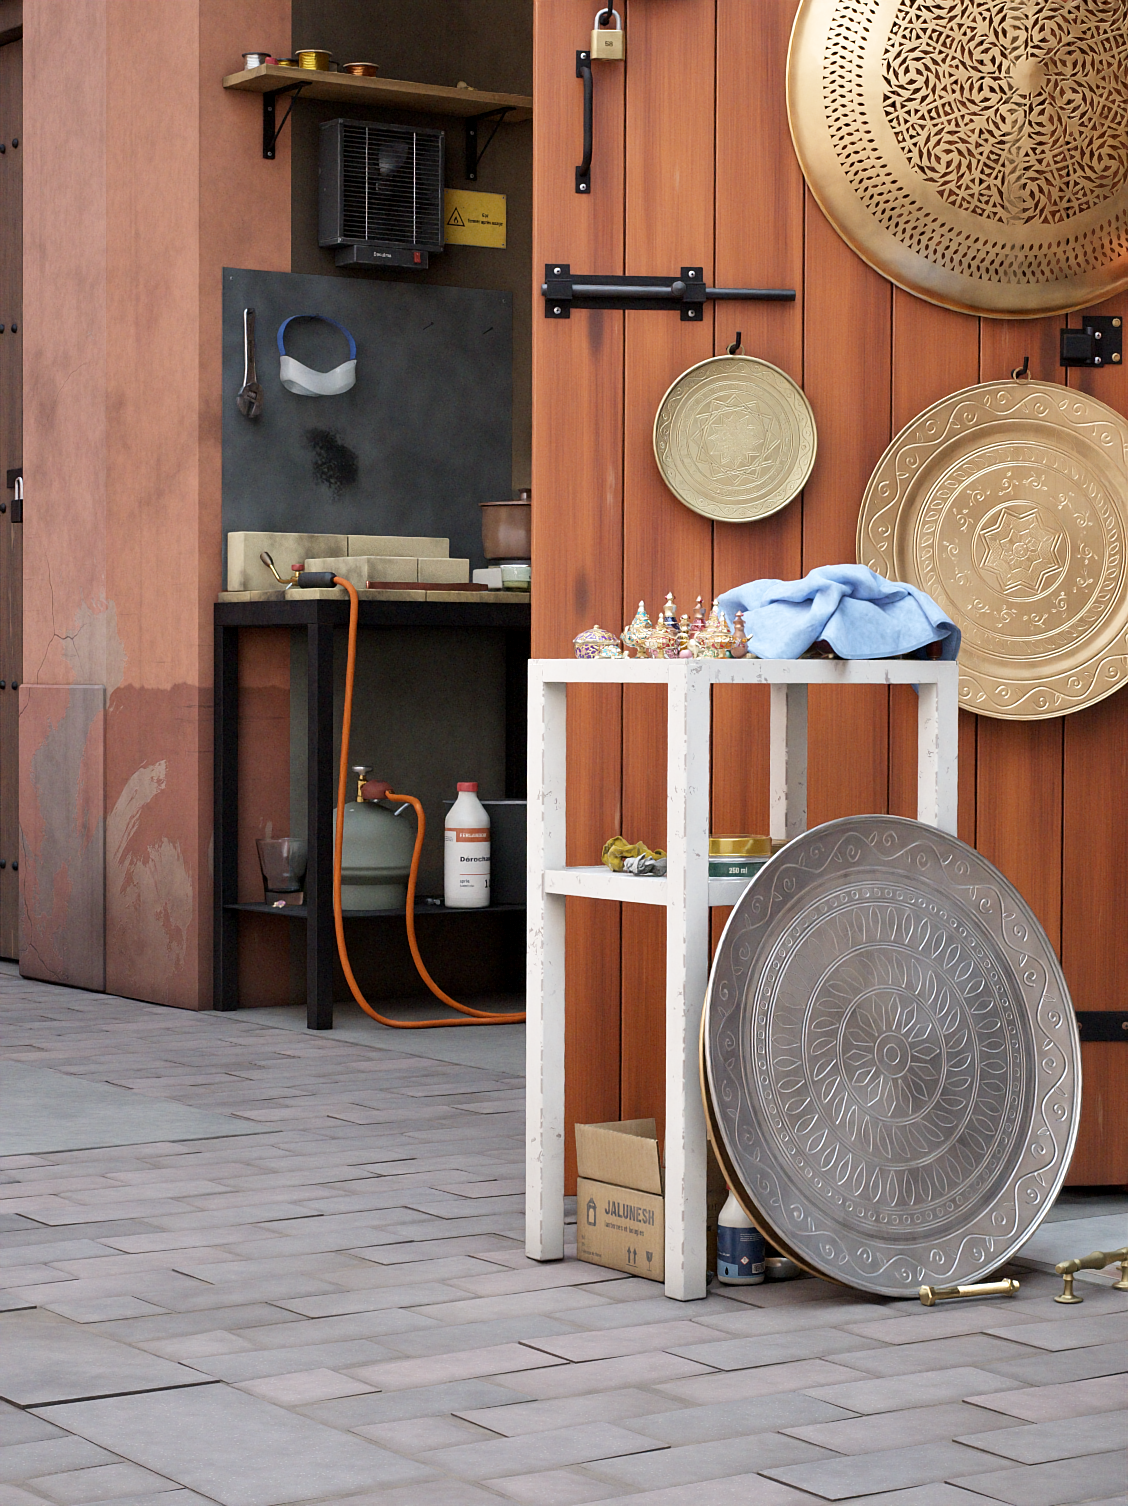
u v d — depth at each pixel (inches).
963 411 147.88
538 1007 135.70
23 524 260.88
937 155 148.49
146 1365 115.31
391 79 243.30
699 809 127.07
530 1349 118.30
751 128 147.21
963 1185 131.31
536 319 146.04
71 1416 107.25
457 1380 113.72
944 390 148.85
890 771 149.02
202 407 234.85
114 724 247.09
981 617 148.19
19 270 269.43
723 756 147.85
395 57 243.46
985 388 147.98
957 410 147.82
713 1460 101.88
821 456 148.11
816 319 147.89
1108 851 150.60
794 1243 125.15
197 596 235.14
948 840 133.68
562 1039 136.14
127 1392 111.14
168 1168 161.18
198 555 234.97
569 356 146.31
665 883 128.06
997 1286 128.43
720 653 128.58
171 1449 102.80
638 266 146.64
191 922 236.57
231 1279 132.00
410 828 233.01
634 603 147.06
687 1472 100.38
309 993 224.08
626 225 146.53
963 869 134.09
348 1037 219.09
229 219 235.72
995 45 148.73
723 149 147.05
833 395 148.11
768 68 147.24
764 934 127.85
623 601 147.07
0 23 267.35
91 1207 149.24
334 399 241.09
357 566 229.98
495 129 244.35
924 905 132.90
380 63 242.72
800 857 129.20
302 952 240.82
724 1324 123.16
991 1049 133.51
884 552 147.33
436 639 246.87
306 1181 157.26
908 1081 130.68
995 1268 130.57
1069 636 148.77
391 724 244.76
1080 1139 150.80
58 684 255.58
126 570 245.01
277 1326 122.36
